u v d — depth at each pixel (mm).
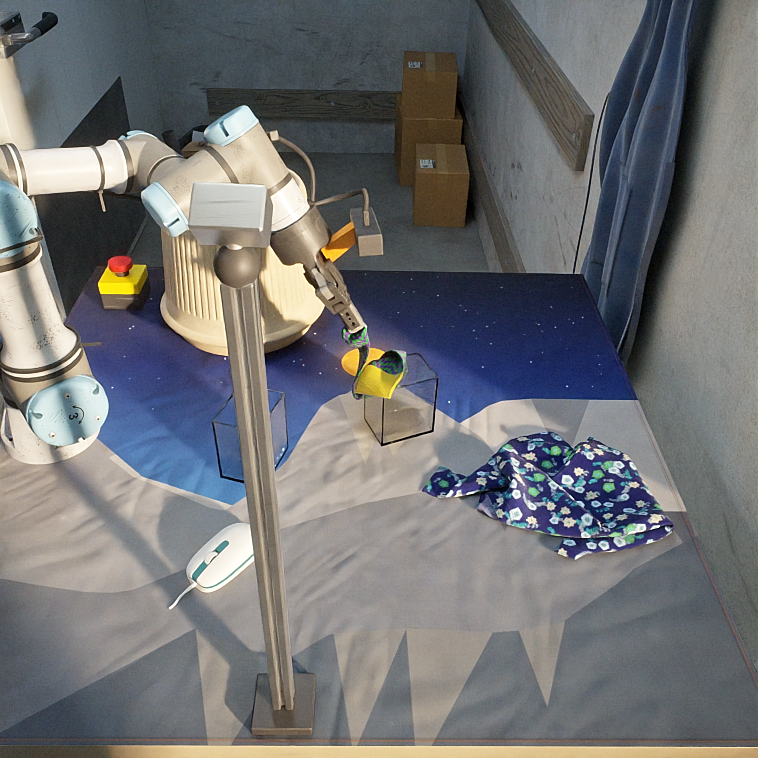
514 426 1104
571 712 759
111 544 914
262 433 516
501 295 1394
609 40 1672
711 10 1192
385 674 787
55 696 760
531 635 828
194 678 779
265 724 730
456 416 1119
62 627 822
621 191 1377
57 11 2381
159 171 855
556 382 1190
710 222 1193
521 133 2558
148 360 1210
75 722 739
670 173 1231
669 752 741
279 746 727
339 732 738
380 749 732
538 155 2319
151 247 3255
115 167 878
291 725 730
